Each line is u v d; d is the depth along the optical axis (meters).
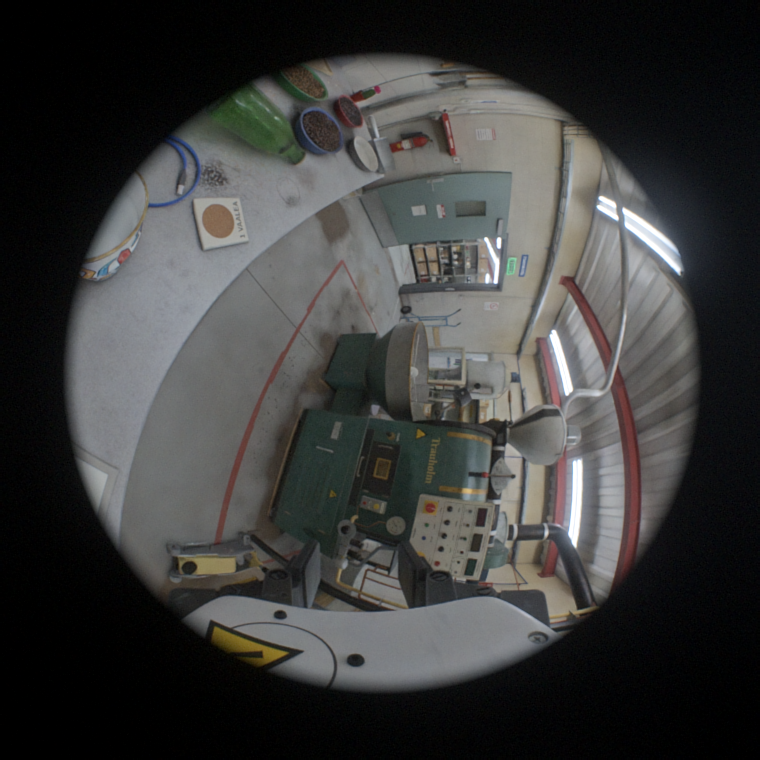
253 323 1.036
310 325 1.544
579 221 1.415
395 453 1.113
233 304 0.885
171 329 0.129
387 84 0.336
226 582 0.577
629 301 1.063
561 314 2.841
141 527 0.284
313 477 1.161
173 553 0.352
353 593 1.232
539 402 3.637
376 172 0.549
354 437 1.246
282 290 1.223
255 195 0.181
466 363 2.459
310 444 1.303
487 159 1.327
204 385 0.759
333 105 0.228
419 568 0.062
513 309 3.338
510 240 2.218
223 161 0.112
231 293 0.860
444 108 0.702
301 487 1.132
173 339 0.132
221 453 0.828
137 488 0.341
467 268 5.028
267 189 0.195
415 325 1.490
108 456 0.056
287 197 0.237
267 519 1.060
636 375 1.048
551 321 3.191
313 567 0.069
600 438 1.605
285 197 0.233
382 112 0.755
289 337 1.341
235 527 0.803
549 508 2.445
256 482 1.034
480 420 3.556
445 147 1.354
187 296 0.140
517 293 2.994
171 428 0.572
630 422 1.050
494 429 1.213
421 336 1.989
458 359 5.294
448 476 0.959
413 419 1.359
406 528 0.864
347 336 1.900
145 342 0.102
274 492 1.167
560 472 2.313
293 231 1.202
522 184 1.428
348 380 1.603
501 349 4.475
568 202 1.202
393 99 0.537
